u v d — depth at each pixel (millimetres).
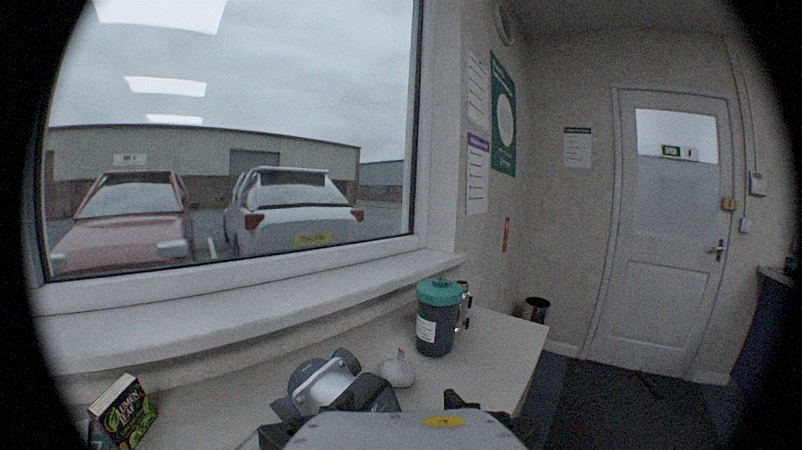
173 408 167
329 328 447
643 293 1132
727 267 659
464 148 790
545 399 1096
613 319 1278
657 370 976
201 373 245
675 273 970
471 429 77
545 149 1576
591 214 1390
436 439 68
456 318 410
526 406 1070
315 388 215
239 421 199
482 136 899
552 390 1160
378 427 81
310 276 512
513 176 1273
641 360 1083
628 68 1045
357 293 454
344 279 515
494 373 352
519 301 1783
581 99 1337
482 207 951
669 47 770
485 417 91
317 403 200
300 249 531
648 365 1036
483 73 869
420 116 799
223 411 204
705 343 720
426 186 836
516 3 1155
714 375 597
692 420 469
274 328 322
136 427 97
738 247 600
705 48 552
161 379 189
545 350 1605
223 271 369
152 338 181
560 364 1403
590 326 1379
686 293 897
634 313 1169
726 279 659
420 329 405
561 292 1553
